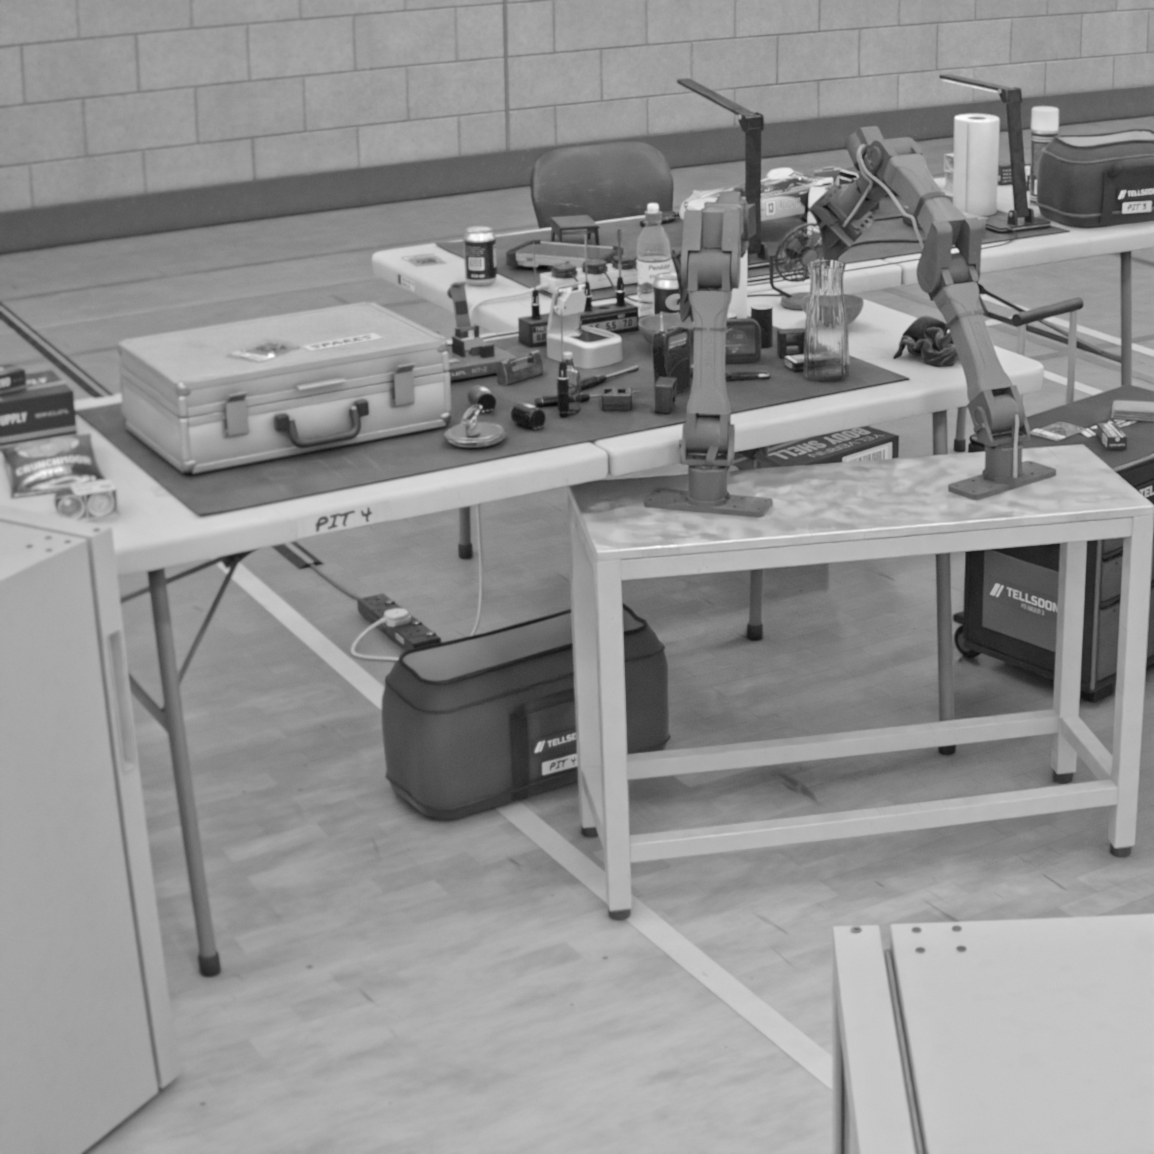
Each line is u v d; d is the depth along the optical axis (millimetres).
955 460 3799
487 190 9165
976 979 1810
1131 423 4519
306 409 3410
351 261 7903
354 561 5043
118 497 3227
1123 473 4272
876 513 3533
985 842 3831
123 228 8227
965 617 4539
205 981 3301
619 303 4168
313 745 4115
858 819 3611
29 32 7826
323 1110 2995
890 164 3791
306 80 8557
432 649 3926
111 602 2793
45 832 2714
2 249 7951
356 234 8331
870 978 1808
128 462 3385
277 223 8504
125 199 8203
